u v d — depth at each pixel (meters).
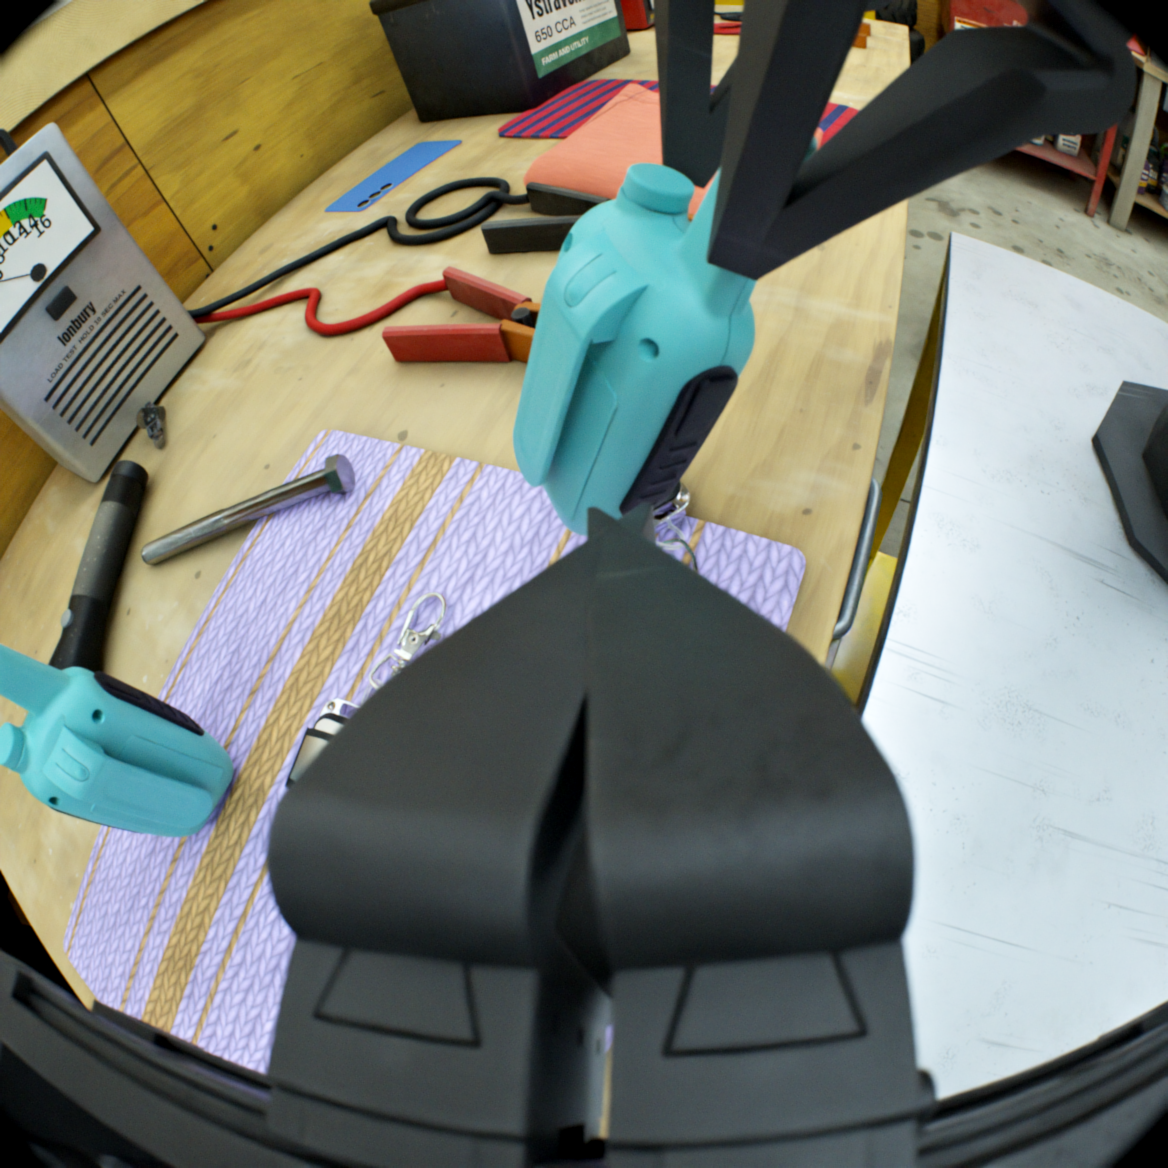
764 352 0.275
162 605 0.283
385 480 0.279
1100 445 0.297
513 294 0.296
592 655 0.054
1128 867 0.197
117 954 0.192
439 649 0.058
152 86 0.319
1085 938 0.190
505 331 0.285
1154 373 0.319
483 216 0.384
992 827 0.232
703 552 0.229
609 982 0.065
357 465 0.288
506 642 0.058
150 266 0.326
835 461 0.240
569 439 0.153
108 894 0.207
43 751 0.136
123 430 0.358
